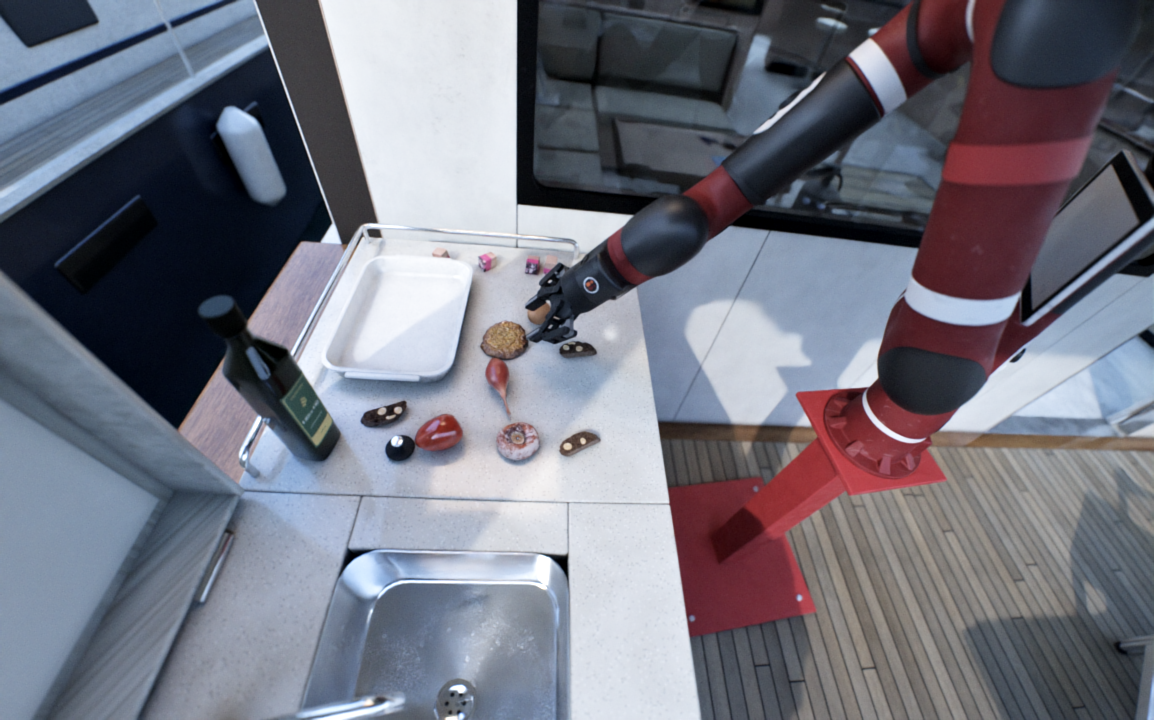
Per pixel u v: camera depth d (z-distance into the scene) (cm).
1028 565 160.6
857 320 138.1
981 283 42.2
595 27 288.8
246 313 311.9
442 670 60.3
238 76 267.6
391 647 61.2
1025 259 40.2
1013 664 137.0
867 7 509.7
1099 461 199.9
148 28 243.6
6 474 34.7
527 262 92.7
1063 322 141.4
